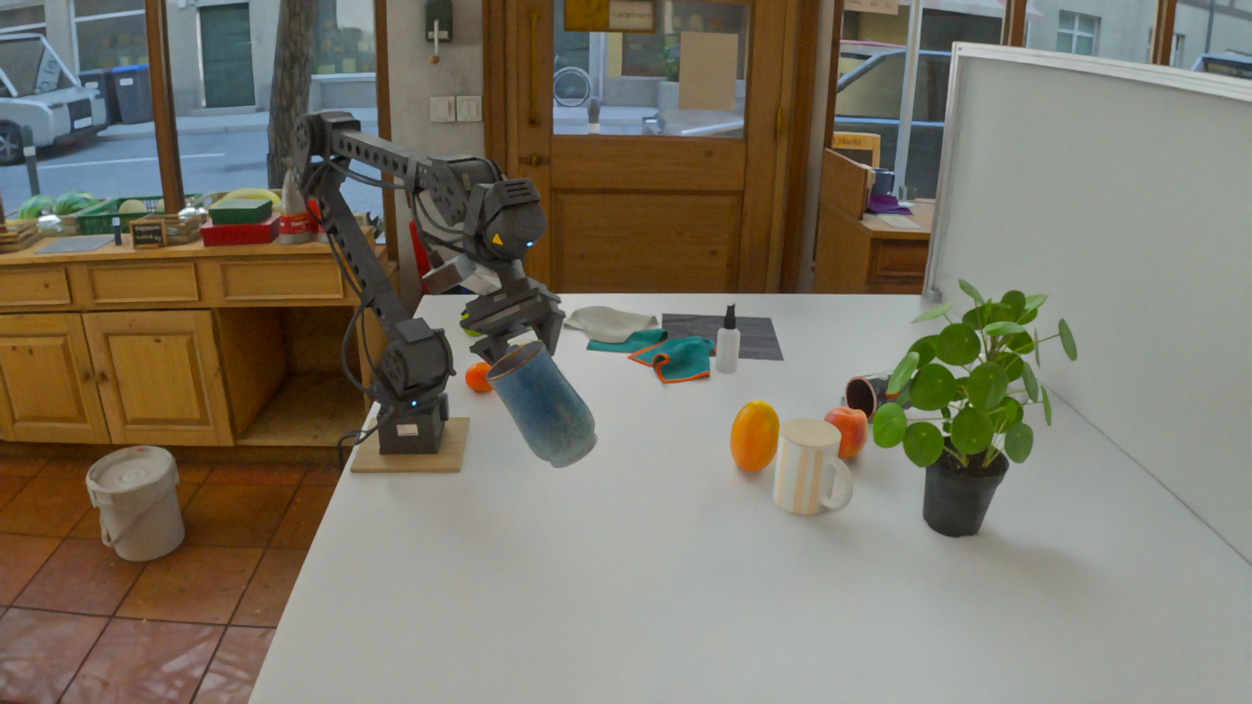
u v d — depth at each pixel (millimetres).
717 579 958
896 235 2385
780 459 1088
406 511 1071
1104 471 1199
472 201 891
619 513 1086
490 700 765
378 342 2551
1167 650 806
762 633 868
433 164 962
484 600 909
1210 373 1049
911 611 900
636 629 872
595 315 1758
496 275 904
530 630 865
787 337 1718
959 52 1754
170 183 2730
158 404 2382
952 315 1891
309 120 1156
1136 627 849
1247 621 836
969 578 955
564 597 920
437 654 822
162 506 2008
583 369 1532
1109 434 1304
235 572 2006
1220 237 1018
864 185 2439
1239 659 776
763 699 775
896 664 818
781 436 1080
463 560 977
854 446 1203
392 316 1157
